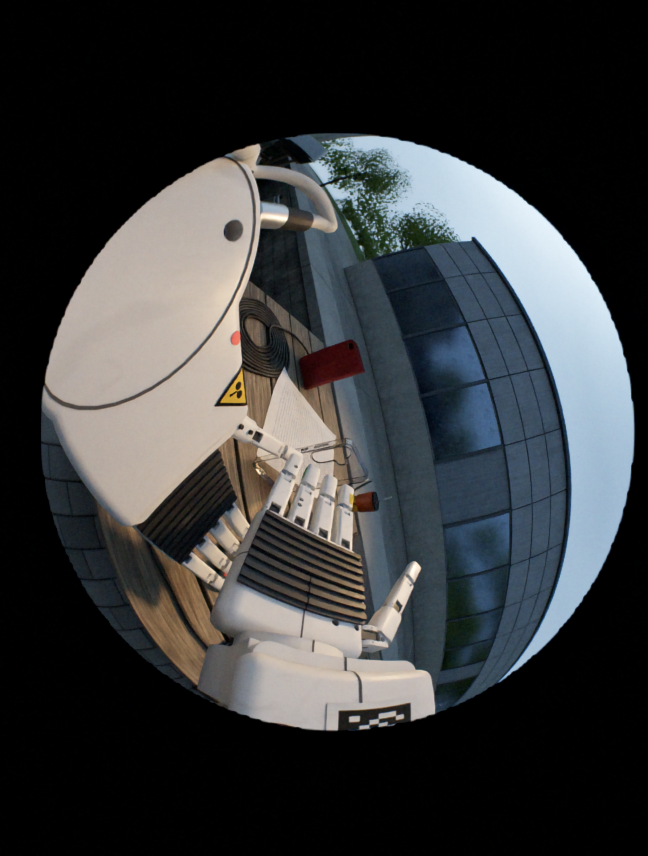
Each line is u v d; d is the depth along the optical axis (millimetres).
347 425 847
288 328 558
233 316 57
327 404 697
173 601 150
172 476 57
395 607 135
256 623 70
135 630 240
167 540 101
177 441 55
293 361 550
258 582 87
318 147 764
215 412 67
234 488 299
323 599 99
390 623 112
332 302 1086
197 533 129
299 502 175
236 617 67
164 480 54
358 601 109
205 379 58
